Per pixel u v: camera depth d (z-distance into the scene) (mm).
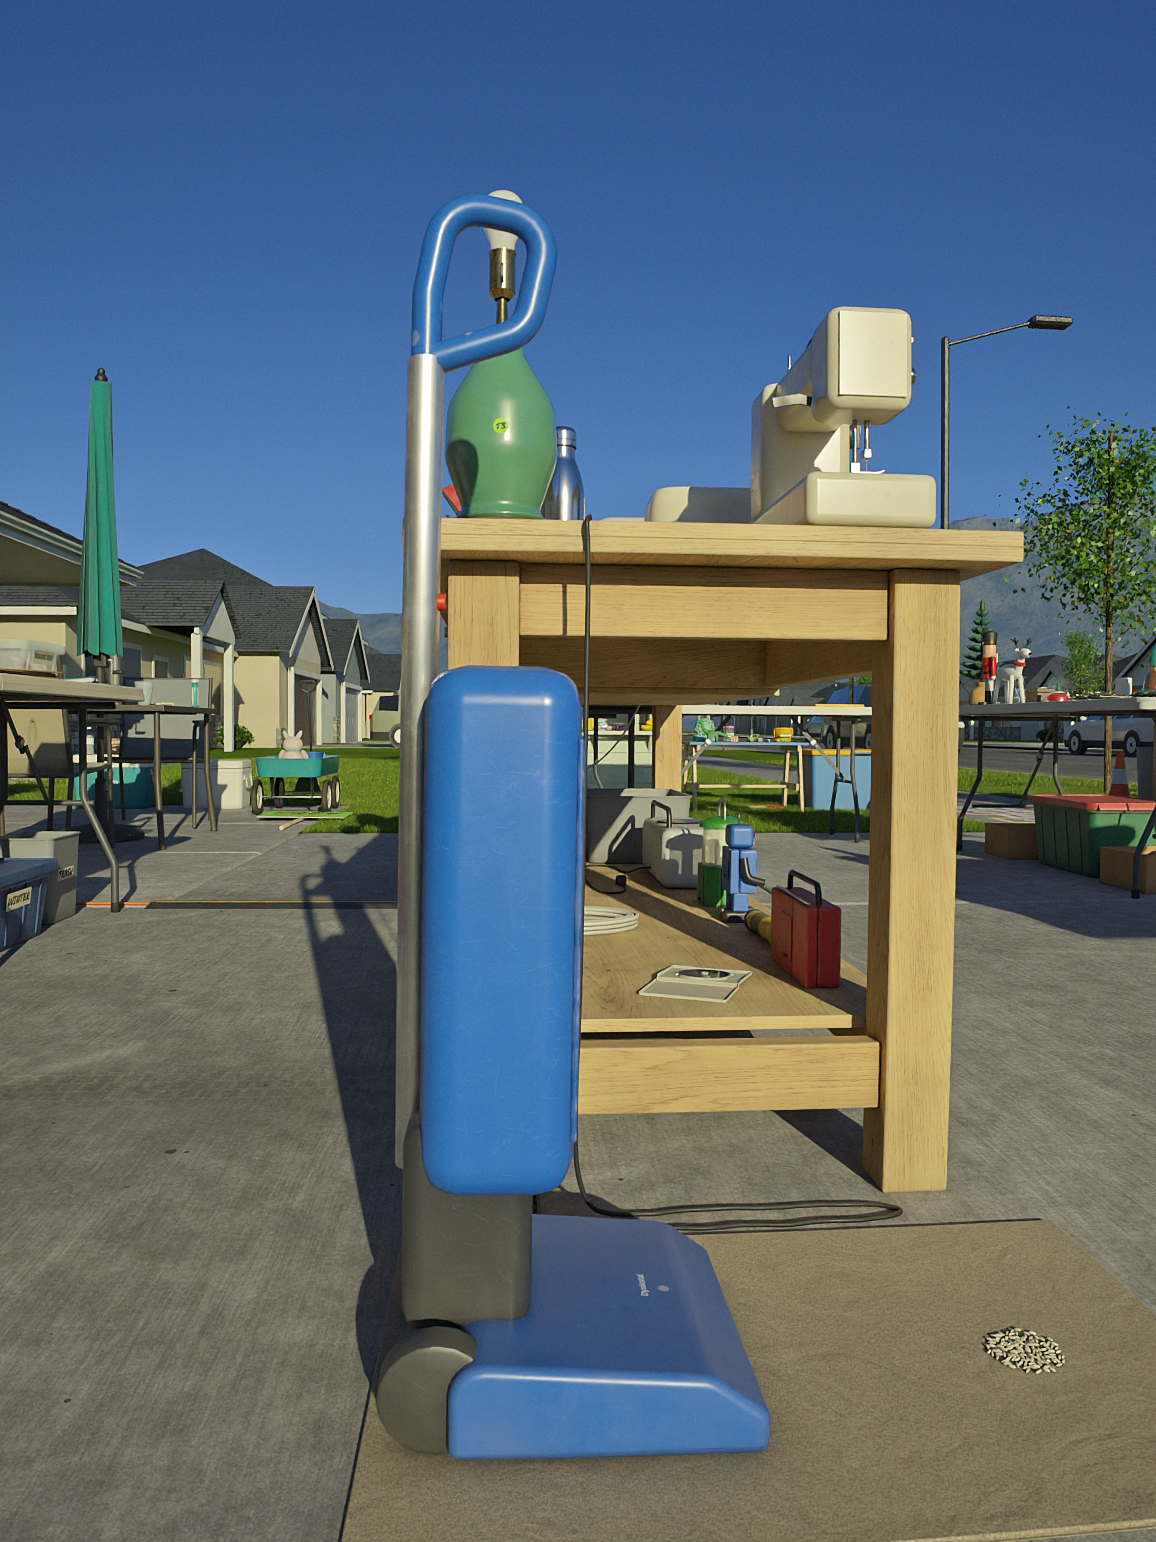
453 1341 874
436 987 894
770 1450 878
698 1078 1396
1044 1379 972
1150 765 8080
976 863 4942
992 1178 1444
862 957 2883
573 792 903
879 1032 1420
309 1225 1300
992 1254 1217
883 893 1410
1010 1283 1150
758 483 1645
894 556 1298
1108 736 10559
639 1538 777
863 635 1390
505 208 953
